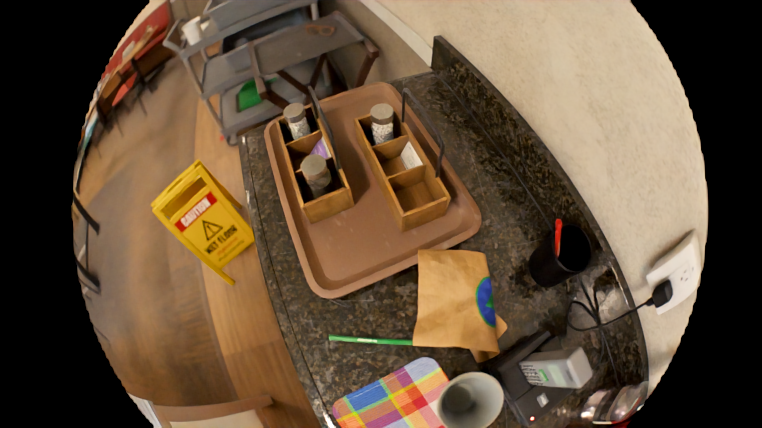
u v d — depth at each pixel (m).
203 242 1.117
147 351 1.116
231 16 1.046
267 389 1.122
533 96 0.438
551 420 0.335
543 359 0.297
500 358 0.400
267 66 0.908
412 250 0.479
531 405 0.324
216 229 1.138
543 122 0.443
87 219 1.266
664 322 0.240
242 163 0.582
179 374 1.092
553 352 0.295
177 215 0.965
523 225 0.501
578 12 0.248
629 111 0.256
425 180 0.520
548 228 0.497
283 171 0.545
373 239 0.490
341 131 0.595
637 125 0.251
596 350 0.385
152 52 2.234
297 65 1.844
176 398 1.009
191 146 1.794
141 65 2.245
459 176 0.548
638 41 0.172
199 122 1.908
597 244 0.383
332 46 0.937
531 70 0.411
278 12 1.113
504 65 0.470
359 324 0.432
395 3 0.735
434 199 0.511
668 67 0.133
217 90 1.318
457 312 0.405
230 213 1.153
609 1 0.174
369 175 0.545
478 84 0.545
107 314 1.158
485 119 0.579
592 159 0.364
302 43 0.964
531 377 0.334
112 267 1.346
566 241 0.434
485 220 0.507
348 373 0.397
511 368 0.355
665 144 0.209
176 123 1.937
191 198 1.092
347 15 1.222
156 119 2.007
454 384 0.350
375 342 0.412
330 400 0.375
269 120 1.857
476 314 0.397
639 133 0.253
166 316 1.245
